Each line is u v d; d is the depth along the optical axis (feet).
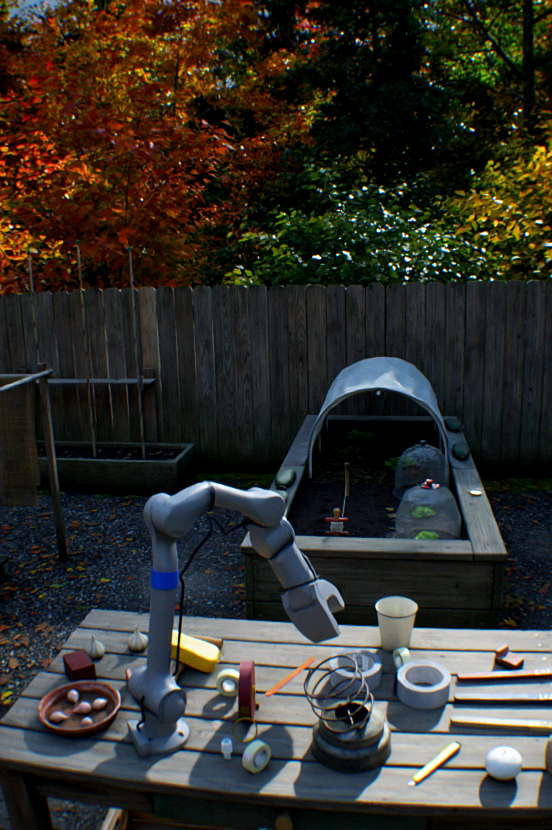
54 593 11.865
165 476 16.544
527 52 68.994
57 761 4.000
